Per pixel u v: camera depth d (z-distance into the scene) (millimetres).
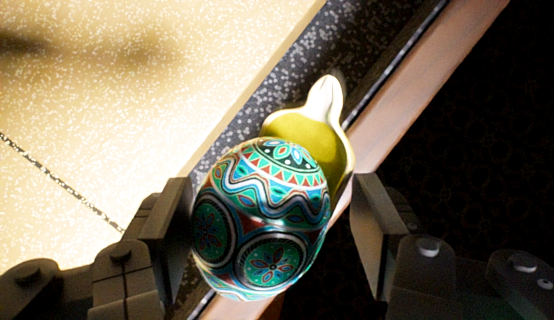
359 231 122
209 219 110
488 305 83
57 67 369
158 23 370
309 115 133
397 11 465
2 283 82
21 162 368
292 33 390
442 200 1116
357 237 126
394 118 324
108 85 370
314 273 1110
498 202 1119
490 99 1118
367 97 334
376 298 105
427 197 1115
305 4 373
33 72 368
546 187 1121
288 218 105
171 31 370
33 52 368
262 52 372
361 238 120
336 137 131
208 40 371
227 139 461
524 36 1120
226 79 371
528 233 1120
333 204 134
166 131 370
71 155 369
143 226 102
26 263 85
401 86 324
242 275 109
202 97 371
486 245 1118
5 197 368
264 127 138
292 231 106
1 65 368
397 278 80
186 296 461
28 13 368
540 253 1121
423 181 1115
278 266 108
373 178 123
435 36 325
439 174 1116
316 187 111
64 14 369
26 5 368
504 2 326
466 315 86
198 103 371
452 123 1117
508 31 1119
